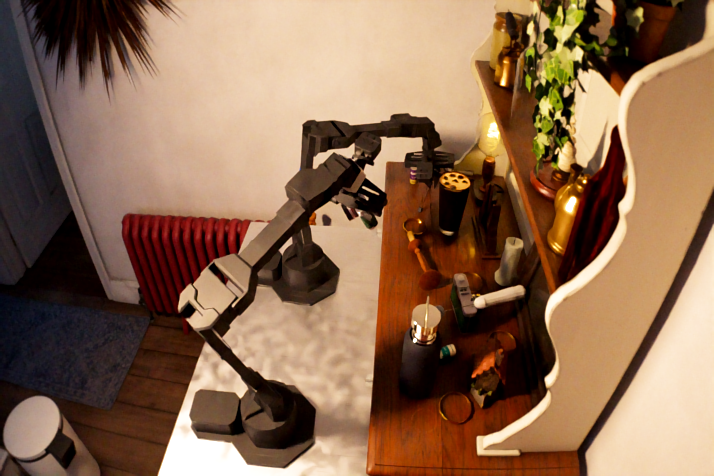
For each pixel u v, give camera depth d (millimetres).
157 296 2196
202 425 996
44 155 2846
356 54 1606
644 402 614
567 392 688
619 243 514
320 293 1344
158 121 1846
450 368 967
